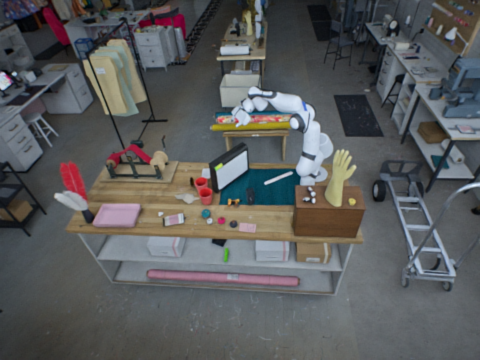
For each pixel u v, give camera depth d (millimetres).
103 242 2586
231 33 5296
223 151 4315
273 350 2363
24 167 4113
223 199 2300
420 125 3875
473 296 2578
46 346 2489
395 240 3039
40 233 3393
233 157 2269
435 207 3322
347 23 7652
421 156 3970
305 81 5810
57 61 7467
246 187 2382
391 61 4616
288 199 2259
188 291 2770
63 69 5031
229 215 2179
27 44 7606
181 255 2459
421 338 2361
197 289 2779
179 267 2821
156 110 5323
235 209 2218
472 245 2280
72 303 2753
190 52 7350
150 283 2703
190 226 2126
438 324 2429
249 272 2739
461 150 3696
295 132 4557
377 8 6780
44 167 4295
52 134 4942
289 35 7842
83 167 4239
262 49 4656
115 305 2714
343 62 6362
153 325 2562
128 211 2264
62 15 8358
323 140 2171
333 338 2400
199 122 4938
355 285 2715
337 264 2313
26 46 7157
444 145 3605
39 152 4374
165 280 2731
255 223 2110
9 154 3961
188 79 6207
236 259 2400
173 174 2531
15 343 2522
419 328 2416
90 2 9331
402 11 5460
